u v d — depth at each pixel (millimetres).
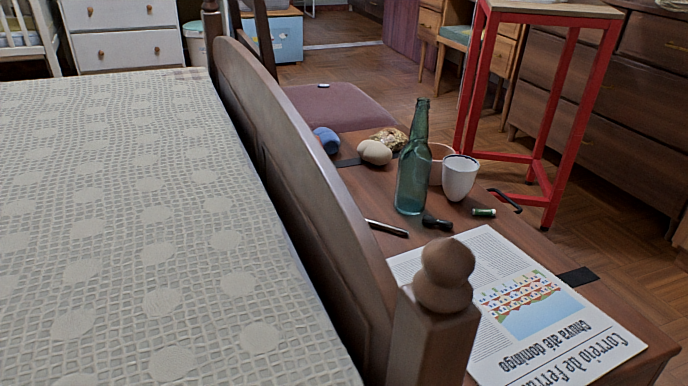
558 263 861
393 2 3781
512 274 823
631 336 710
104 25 2757
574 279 822
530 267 841
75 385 520
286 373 534
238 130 1289
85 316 607
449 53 3441
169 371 538
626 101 1740
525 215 1843
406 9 3607
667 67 1598
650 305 1438
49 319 601
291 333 591
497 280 808
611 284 1514
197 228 777
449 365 427
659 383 1198
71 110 1188
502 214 994
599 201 1951
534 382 635
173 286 659
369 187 1072
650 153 1689
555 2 1435
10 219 782
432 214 985
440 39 2758
